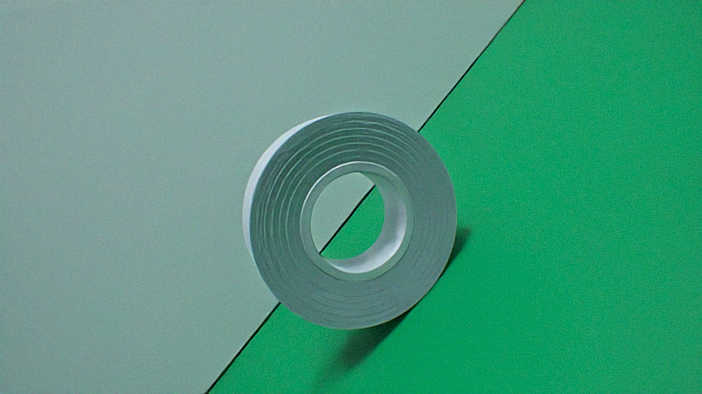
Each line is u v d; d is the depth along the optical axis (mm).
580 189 153
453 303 156
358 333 184
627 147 151
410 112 307
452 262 174
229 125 258
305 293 158
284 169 152
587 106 186
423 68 314
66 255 222
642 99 164
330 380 174
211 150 253
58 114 224
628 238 125
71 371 221
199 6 254
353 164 159
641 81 172
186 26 251
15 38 218
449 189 170
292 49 275
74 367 221
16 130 217
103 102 232
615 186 142
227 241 254
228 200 255
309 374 188
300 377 191
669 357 96
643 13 209
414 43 312
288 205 153
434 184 168
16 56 218
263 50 268
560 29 263
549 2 311
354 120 157
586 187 151
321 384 177
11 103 216
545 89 223
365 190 291
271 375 210
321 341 200
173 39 248
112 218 231
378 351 166
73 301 222
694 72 155
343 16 290
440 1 322
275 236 153
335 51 287
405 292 169
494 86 272
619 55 197
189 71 250
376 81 298
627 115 163
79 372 222
